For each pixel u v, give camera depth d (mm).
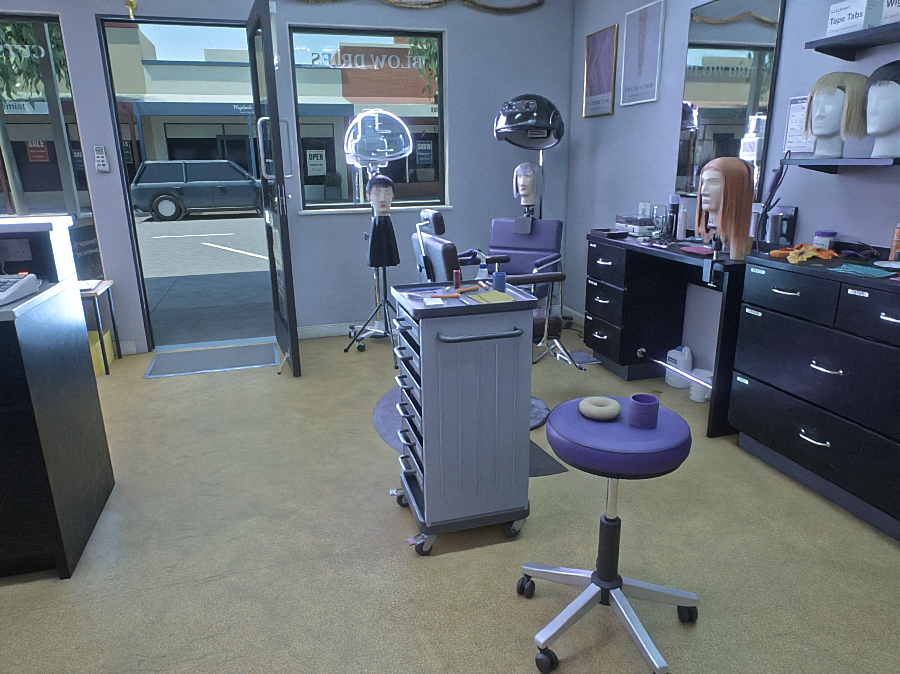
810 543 2009
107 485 2344
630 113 3809
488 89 4343
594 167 4287
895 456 1923
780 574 1862
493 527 2122
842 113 2166
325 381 3562
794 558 1935
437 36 4239
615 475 1374
